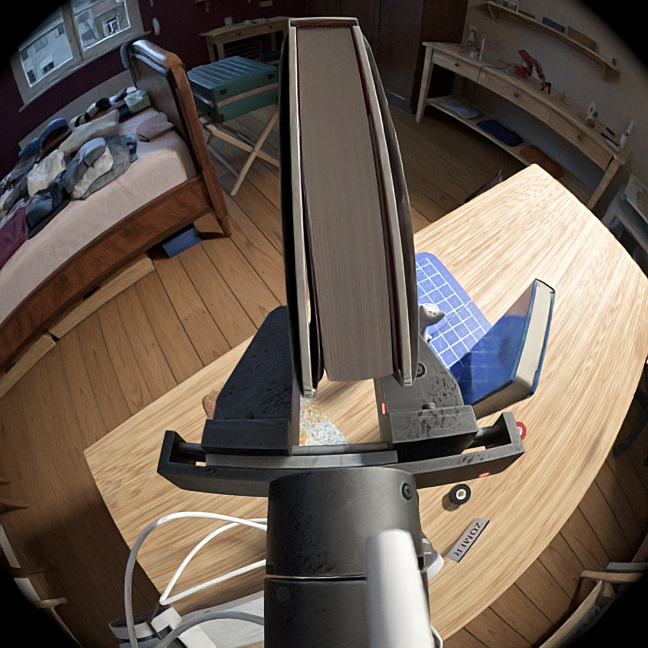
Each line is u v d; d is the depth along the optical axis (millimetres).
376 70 83
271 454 112
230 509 389
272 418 124
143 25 1604
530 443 420
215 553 354
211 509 388
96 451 415
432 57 1645
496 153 2062
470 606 296
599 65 902
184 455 124
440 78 2055
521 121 1896
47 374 1240
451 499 383
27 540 756
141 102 1277
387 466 106
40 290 984
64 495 955
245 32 2095
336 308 91
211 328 1368
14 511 823
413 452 115
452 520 375
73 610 603
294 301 132
